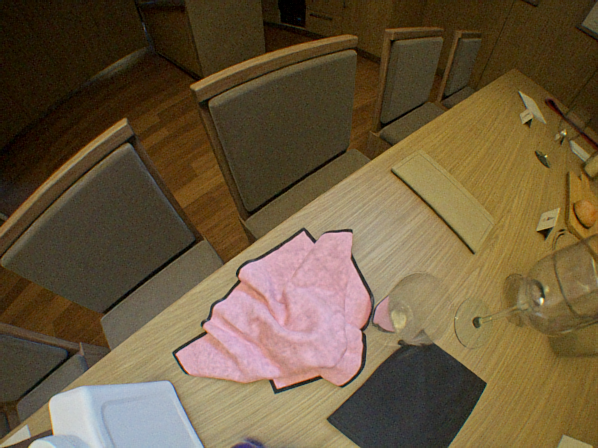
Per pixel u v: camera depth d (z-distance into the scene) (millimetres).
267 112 471
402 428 213
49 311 923
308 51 430
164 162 1436
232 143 468
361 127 1557
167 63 2365
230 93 388
